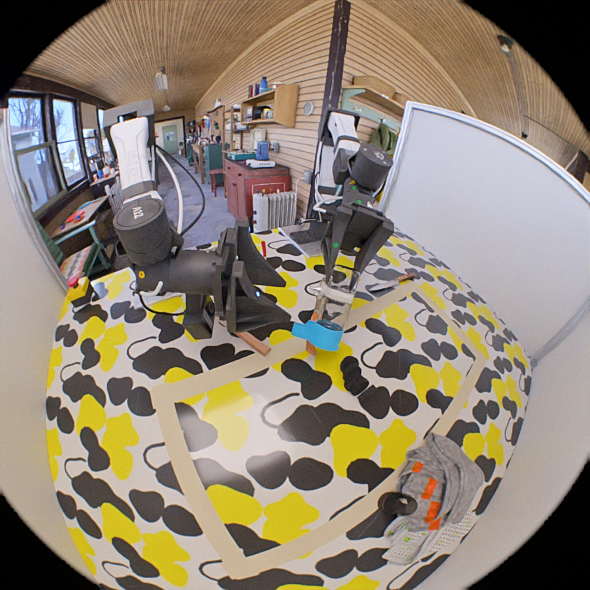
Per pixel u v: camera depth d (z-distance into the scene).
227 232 0.234
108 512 0.105
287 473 0.234
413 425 0.285
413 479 0.182
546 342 0.298
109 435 0.215
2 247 0.123
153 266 0.200
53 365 0.260
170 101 3.845
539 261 0.307
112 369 0.307
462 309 0.525
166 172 5.156
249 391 0.329
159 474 0.197
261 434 0.278
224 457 0.242
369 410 0.313
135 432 0.237
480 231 0.521
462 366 0.374
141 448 0.220
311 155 1.414
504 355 0.389
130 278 0.498
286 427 0.289
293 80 1.122
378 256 0.678
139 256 0.166
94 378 0.281
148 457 0.213
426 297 0.547
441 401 0.315
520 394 0.281
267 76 1.357
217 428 0.275
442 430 0.268
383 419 0.299
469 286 0.631
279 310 0.249
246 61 1.505
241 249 0.264
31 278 0.243
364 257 0.288
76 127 1.130
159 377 0.321
